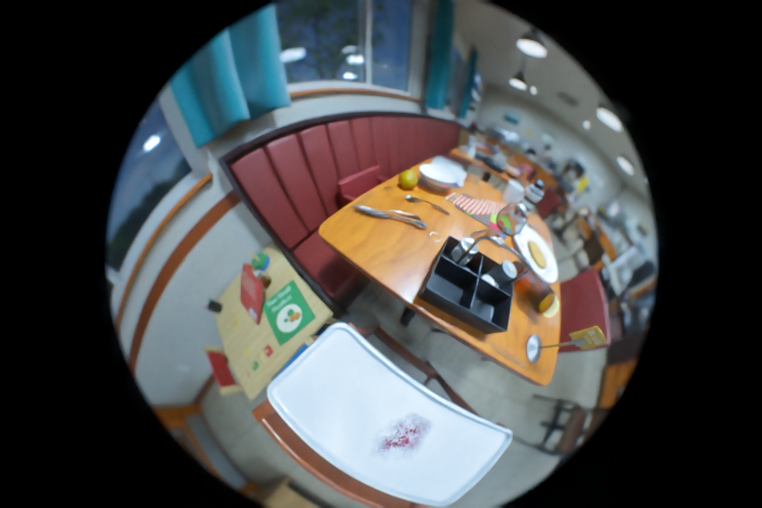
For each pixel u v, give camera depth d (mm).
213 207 297
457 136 1806
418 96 756
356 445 103
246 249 530
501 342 184
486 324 170
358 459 83
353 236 318
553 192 593
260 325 396
